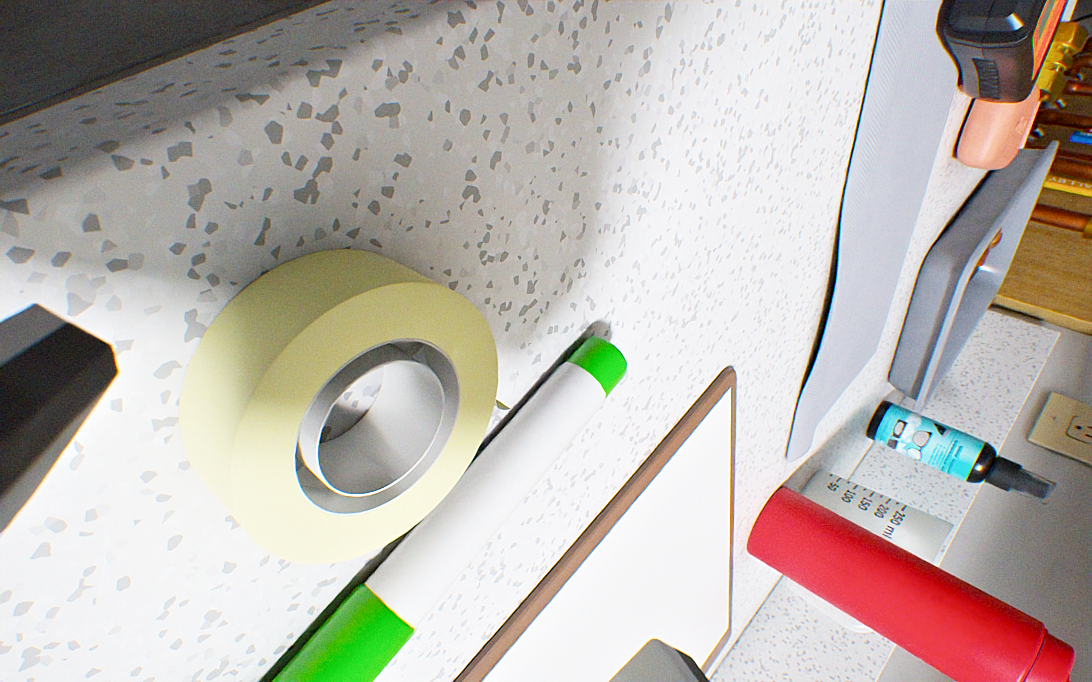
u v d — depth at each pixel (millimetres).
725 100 193
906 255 449
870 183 311
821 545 399
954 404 684
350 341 102
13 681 103
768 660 524
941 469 571
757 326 286
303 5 270
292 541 109
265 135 99
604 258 179
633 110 163
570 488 217
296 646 149
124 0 348
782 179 246
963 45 296
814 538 402
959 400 687
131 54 252
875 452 655
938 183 437
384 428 133
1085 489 609
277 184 104
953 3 292
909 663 522
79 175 84
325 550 116
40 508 96
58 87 232
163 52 247
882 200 346
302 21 123
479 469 163
